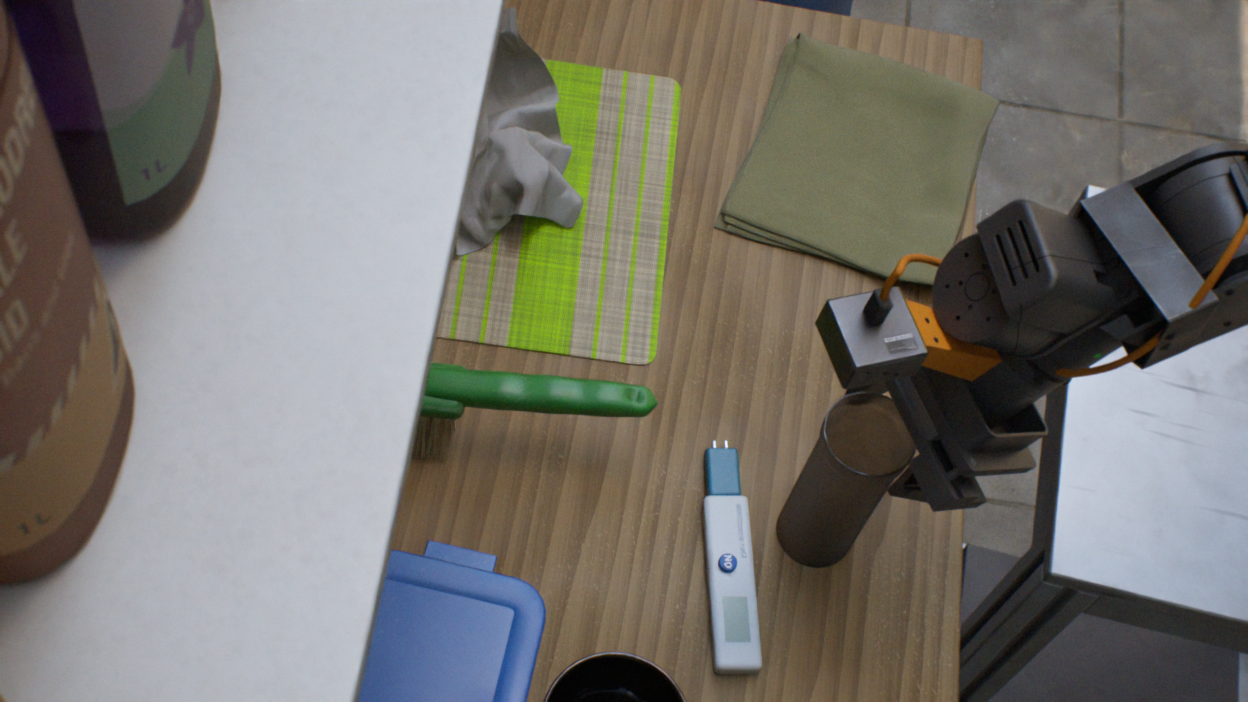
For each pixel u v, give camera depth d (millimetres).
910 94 1283
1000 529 2029
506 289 1176
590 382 1068
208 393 534
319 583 509
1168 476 1179
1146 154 2317
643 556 1097
